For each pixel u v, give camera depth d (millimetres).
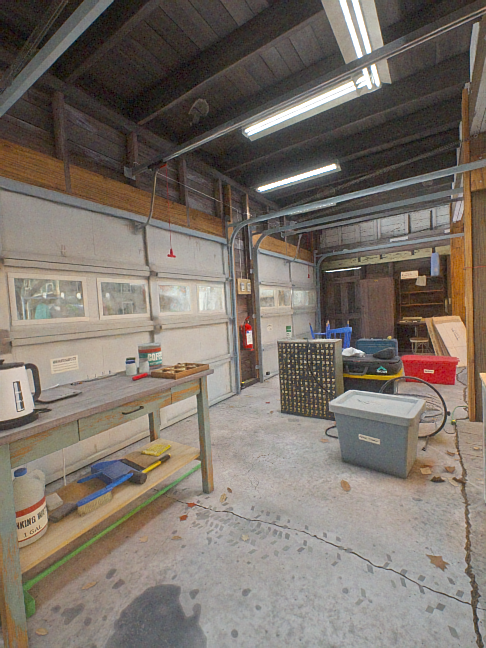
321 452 2373
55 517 1347
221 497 1873
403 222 6567
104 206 2502
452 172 2659
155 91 2729
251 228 4582
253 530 1582
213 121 3219
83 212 2423
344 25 1942
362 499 1780
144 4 1799
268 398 3861
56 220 2248
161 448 2010
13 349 2003
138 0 1824
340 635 1058
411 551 1393
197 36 2276
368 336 6552
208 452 1917
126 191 2785
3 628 1038
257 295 4615
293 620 1118
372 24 1931
